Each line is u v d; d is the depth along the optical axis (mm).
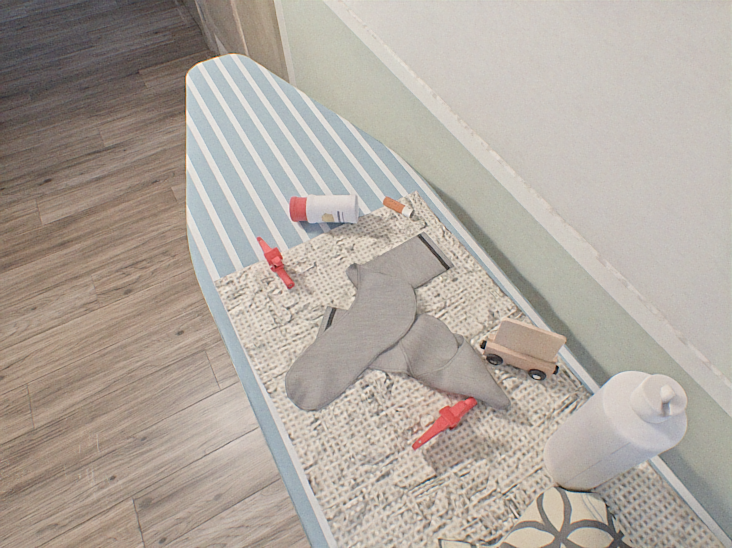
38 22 2655
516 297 645
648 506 502
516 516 499
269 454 1369
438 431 525
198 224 725
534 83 542
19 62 2450
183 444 1389
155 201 1913
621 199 501
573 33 468
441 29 654
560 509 481
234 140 827
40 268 1742
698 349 496
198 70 941
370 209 735
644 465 524
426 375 569
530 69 538
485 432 546
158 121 2183
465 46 624
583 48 465
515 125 601
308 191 758
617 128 468
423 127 816
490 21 563
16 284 1706
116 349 1559
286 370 591
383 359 595
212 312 644
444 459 531
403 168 783
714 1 350
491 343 573
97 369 1522
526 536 469
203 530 1267
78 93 2304
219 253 694
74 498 1316
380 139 1007
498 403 545
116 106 2247
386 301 632
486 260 679
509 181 650
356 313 629
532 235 668
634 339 574
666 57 397
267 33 1455
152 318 1620
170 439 1398
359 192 755
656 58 405
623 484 514
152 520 1282
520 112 583
